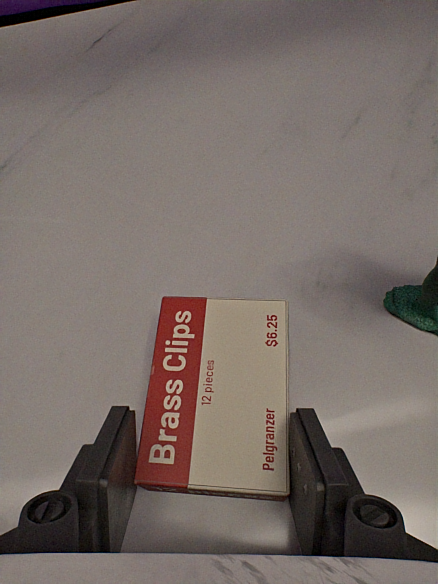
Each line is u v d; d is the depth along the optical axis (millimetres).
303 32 289
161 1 325
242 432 143
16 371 186
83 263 211
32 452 168
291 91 260
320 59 273
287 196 220
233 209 219
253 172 231
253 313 164
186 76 277
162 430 146
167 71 281
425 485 150
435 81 253
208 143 245
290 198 219
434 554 91
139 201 228
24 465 166
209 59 284
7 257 217
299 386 171
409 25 282
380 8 294
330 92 257
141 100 269
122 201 229
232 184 228
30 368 186
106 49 300
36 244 220
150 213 223
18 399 179
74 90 280
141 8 322
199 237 212
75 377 182
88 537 97
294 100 256
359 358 175
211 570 63
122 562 64
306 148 236
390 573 63
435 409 162
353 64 268
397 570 64
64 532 89
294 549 144
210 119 255
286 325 161
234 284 197
